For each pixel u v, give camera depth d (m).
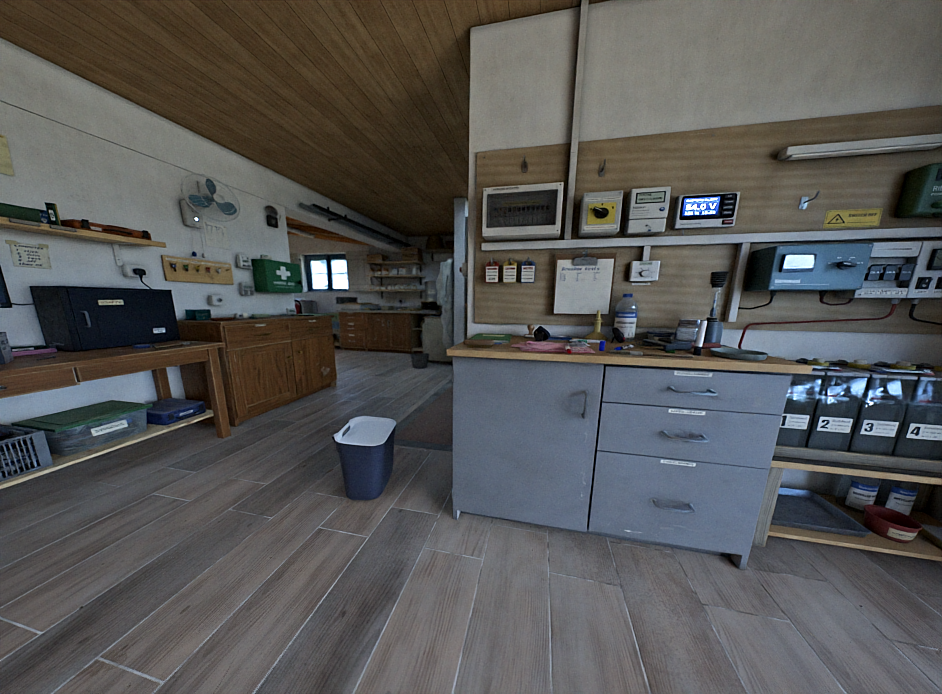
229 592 0.809
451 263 3.154
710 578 0.863
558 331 1.280
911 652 0.684
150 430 1.460
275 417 2.017
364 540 0.989
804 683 0.626
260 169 2.316
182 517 1.085
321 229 3.926
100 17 1.112
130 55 1.284
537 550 0.955
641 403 0.848
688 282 1.128
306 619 0.742
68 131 1.386
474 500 1.030
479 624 0.735
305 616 0.749
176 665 0.647
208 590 0.814
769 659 0.668
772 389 0.770
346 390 2.638
